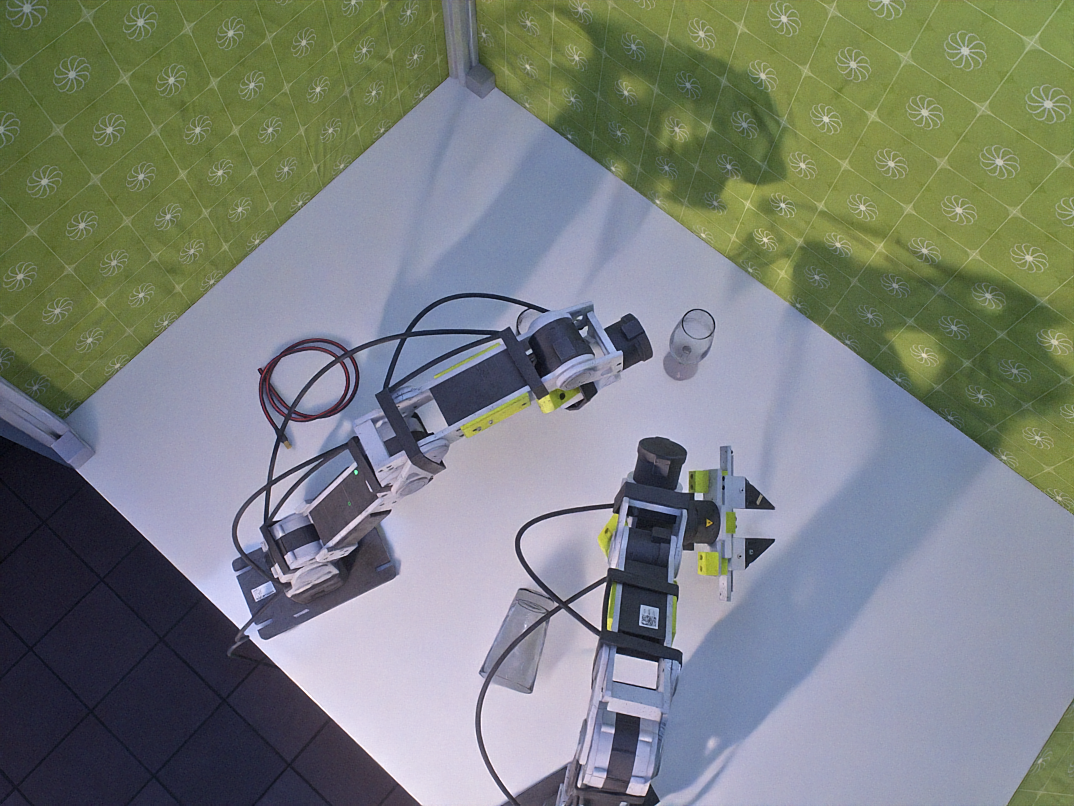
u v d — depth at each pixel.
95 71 1.039
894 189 1.156
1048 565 1.380
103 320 1.333
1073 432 1.266
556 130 1.612
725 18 1.136
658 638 0.953
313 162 1.491
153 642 2.008
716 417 1.444
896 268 1.265
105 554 2.070
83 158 1.108
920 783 1.271
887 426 1.447
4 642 1.999
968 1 0.898
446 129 1.610
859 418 1.451
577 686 1.302
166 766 1.925
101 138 1.110
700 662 1.318
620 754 0.896
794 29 1.074
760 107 1.212
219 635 2.018
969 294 1.204
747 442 1.432
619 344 1.095
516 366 1.013
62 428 1.356
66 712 1.955
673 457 1.112
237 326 1.472
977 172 1.046
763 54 1.138
